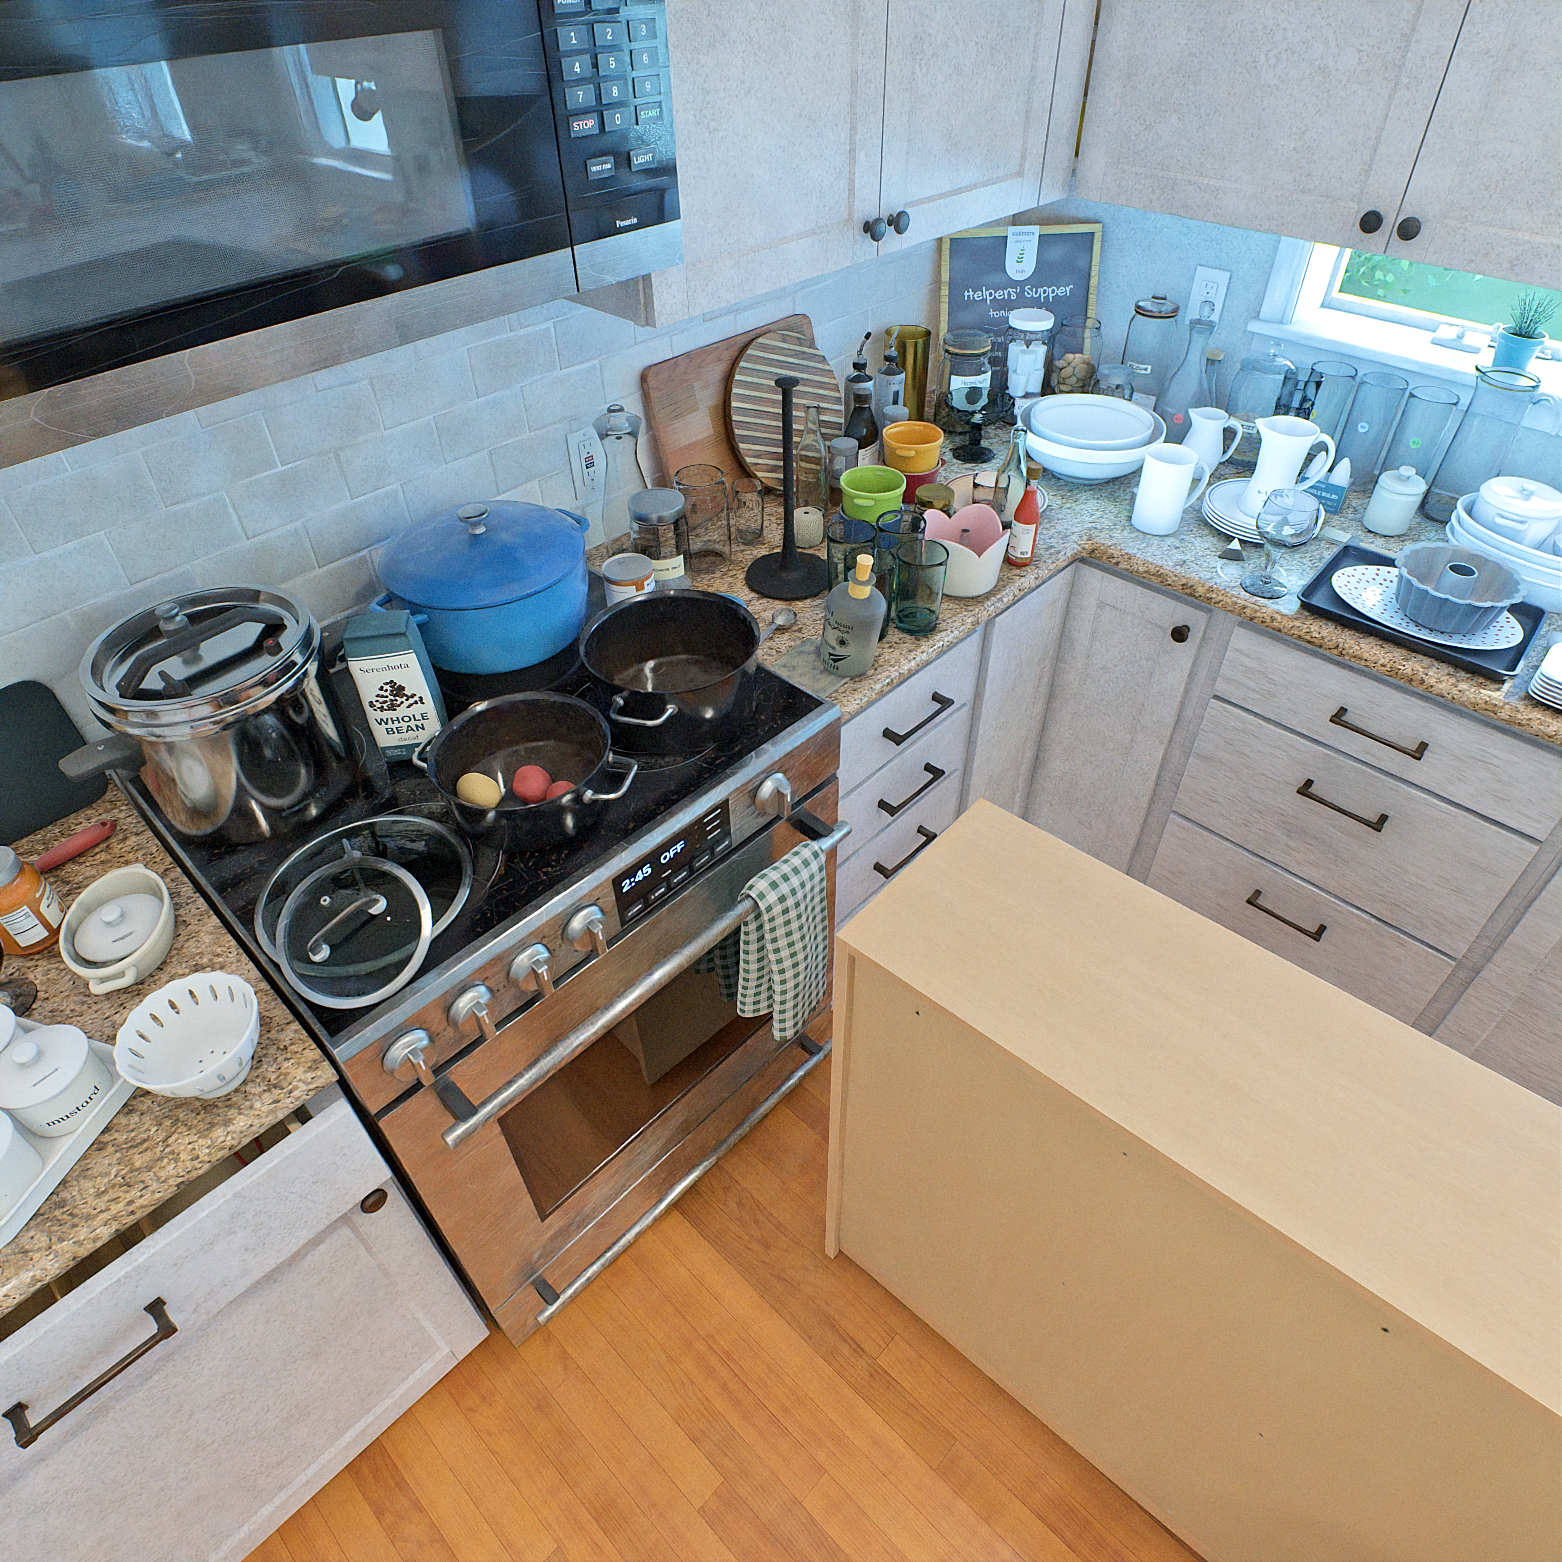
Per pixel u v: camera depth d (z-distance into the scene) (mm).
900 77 1357
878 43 1301
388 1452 1502
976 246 2067
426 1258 1303
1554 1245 849
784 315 1842
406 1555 1404
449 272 953
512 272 1000
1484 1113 945
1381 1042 1006
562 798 1132
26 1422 842
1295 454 1660
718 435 1783
